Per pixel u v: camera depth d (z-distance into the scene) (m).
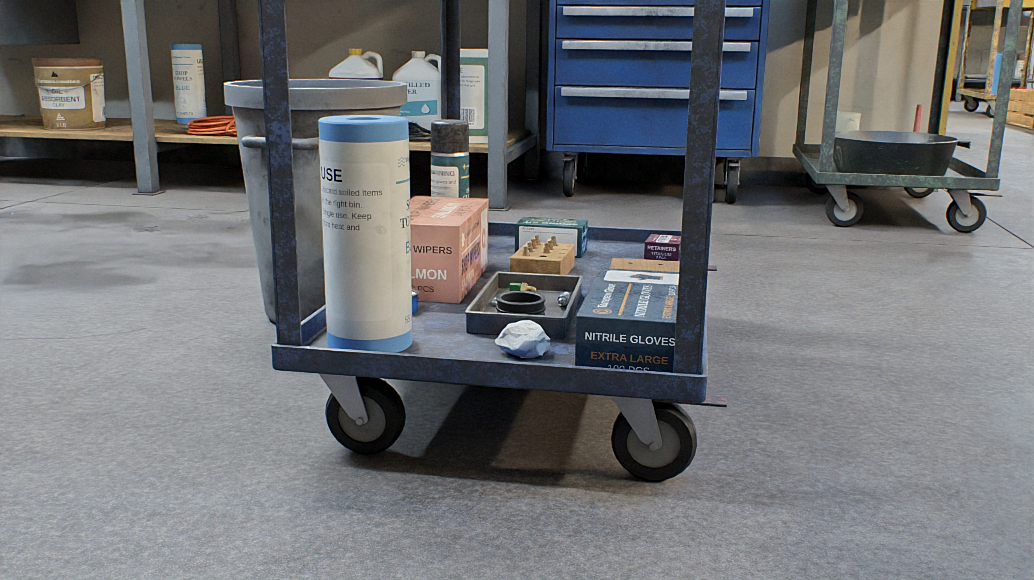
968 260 2.279
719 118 2.904
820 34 3.232
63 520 1.030
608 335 1.087
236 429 1.269
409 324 1.191
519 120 3.493
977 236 2.556
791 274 2.126
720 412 1.345
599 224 2.658
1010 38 2.413
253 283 1.999
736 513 1.062
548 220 1.729
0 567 0.939
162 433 1.254
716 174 3.410
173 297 1.888
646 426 1.108
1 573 0.929
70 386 1.414
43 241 2.368
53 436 1.241
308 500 1.080
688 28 2.854
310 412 1.328
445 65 1.779
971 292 1.994
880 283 2.058
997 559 0.974
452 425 1.290
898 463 1.191
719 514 1.059
